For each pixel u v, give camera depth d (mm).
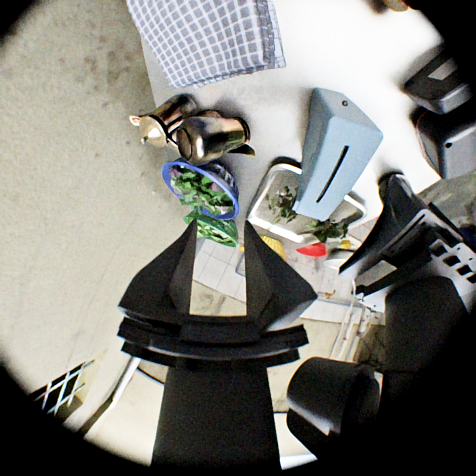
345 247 839
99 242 250
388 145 90
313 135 107
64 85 65
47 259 108
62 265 142
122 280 376
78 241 185
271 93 144
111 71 117
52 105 65
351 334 699
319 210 129
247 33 53
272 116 175
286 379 545
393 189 62
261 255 72
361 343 573
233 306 1051
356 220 215
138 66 153
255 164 278
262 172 288
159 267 59
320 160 85
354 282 960
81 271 196
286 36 69
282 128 183
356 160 65
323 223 270
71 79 69
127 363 508
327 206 117
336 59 63
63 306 127
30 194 74
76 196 165
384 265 713
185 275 77
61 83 59
